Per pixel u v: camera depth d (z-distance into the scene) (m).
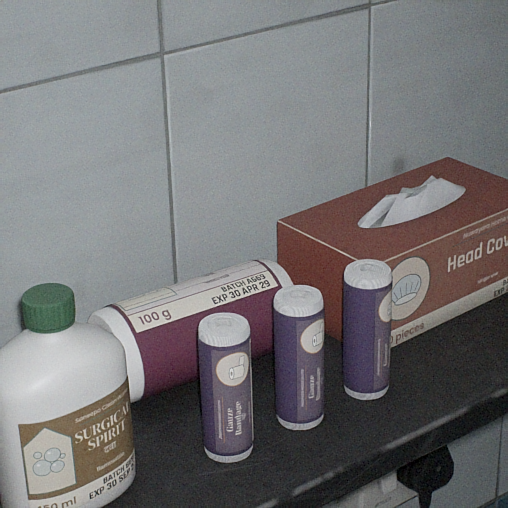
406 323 0.955
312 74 0.999
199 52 0.925
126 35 0.882
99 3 0.859
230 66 0.947
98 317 0.874
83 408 0.744
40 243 0.902
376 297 0.850
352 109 1.040
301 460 0.828
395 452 0.846
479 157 1.159
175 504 0.789
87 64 0.871
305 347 0.826
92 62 0.873
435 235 0.949
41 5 0.833
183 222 0.974
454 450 1.305
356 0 0.999
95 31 0.865
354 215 0.985
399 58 1.050
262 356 0.948
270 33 0.959
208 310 0.887
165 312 0.875
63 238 0.912
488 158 1.167
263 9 0.946
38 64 0.848
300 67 0.989
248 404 0.813
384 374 0.884
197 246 0.992
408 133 1.090
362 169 1.072
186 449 0.842
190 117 0.941
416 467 1.177
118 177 0.922
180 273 0.991
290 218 0.984
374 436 0.850
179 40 0.910
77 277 0.933
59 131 0.878
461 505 1.350
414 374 0.920
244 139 0.981
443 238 0.948
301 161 1.026
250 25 0.944
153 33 0.895
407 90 1.070
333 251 0.935
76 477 0.759
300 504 0.805
